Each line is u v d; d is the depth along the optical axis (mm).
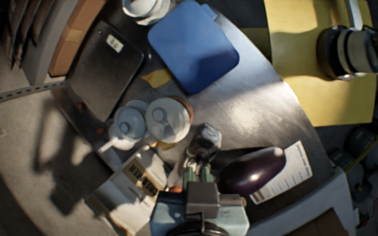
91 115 478
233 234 117
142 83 395
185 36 253
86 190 358
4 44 251
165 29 256
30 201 213
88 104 439
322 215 373
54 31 286
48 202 251
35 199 227
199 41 251
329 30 235
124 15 344
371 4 333
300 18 282
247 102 346
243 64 322
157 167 419
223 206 141
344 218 361
